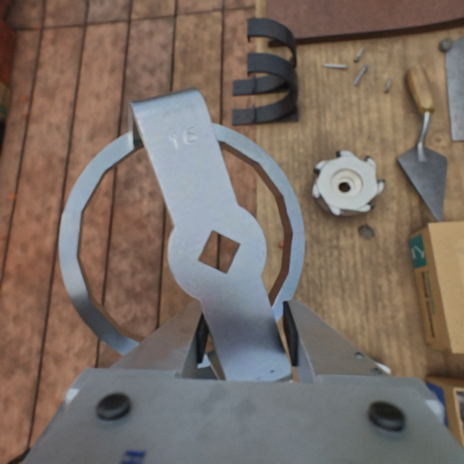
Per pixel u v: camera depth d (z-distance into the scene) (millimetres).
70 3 1749
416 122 533
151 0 1685
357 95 556
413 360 458
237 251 128
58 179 1521
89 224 1451
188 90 126
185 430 60
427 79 512
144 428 60
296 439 58
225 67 1539
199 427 61
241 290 128
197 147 123
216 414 64
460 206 495
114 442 57
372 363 101
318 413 64
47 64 1680
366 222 508
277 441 57
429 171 494
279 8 594
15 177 1554
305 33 575
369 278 489
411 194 508
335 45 583
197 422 62
